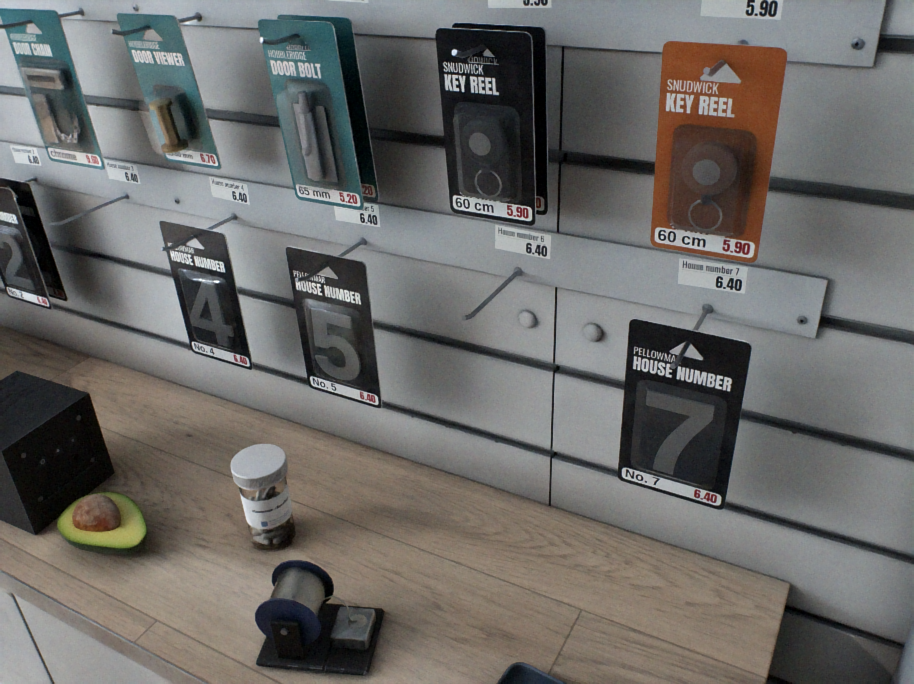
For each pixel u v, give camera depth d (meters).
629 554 0.762
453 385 0.815
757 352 0.638
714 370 0.592
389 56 0.675
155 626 0.707
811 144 0.548
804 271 0.590
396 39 0.665
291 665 0.659
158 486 0.873
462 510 0.824
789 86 0.538
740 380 0.585
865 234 0.558
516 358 0.773
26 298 1.021
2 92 0.959
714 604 0.706
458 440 0.848
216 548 0.788
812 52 0.518
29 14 0.770
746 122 0.503
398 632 0.693
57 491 0.827
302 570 0.672
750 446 0.681
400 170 0.724
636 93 0.590
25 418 0.803
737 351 0.575
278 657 0.663
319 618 0.699
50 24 0.763
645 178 0.617
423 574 0.750
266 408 0.984
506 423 0.804
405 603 0.721
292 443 0.931
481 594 0.727
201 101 0.727
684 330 0.588
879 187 0.539
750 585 0.723
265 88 0.755
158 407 1.005
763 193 0.522
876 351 0.592
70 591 0.746
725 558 0.749
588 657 0.664
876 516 0.653
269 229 0.833
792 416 0.649
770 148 0.504
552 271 0.691
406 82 0.679
